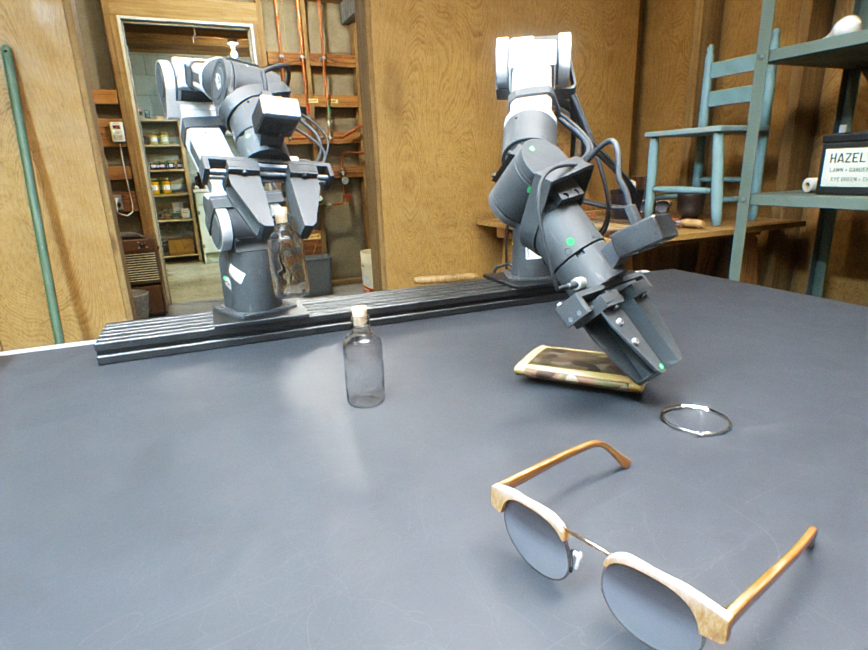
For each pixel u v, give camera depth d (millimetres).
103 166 1640
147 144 6132
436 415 530
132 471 448
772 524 356
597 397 558
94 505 403
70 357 743
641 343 482
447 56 1972
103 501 408
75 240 1647
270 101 577
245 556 344
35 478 443
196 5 3853
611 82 2283
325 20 4310
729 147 2094
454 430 499
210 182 800
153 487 424
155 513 391
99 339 714
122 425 532
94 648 280
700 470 421
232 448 480
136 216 4114
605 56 2240
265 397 587
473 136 2090
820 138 1795
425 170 2045
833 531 348
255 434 504
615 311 487
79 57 1542
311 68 4355
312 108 4337
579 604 297
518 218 551
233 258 766
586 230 510
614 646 271
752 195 1498
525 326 811
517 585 312
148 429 522
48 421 547
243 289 774
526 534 314
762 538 344
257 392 601
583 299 463
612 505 382
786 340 709
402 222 2059
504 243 2092
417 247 2109
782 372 605
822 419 495
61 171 1590
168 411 560
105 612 303
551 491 401
